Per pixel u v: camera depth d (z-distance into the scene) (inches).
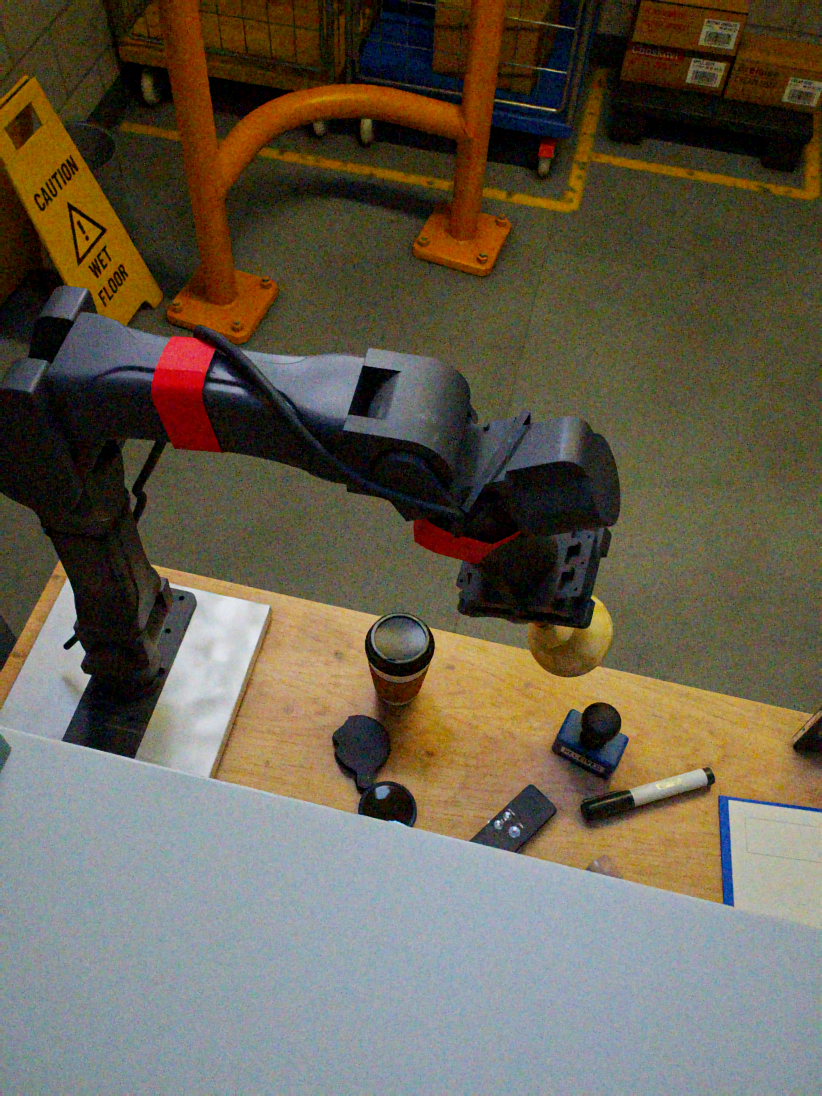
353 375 22.06
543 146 110.77
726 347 100.72
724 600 83.68
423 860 14.82
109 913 14.20
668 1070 13.38
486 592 27.06
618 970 14.07
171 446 90.42
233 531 85.47
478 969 14.00
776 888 35.00
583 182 114.97
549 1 106.02
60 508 25.24
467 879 14.69
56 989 13.62
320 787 36.55
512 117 108.25
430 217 108.23
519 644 80.47
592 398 95.99
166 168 113.10
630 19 123.68
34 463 23.71
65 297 23.12
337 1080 13.15
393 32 116.50
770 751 38.12
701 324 102.46
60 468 23.67
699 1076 13.36
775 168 117.78
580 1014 13.73
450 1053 13.38
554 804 36.57
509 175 115.11
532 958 14.11
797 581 85.08
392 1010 13.65
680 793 37.01
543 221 110.69
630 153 118.52
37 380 21.66
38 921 14.10
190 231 107.17
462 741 37.80
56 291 23.33
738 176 116.89
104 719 36.50
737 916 14.56
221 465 89.44
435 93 109.84
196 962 13.89
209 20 116.24
